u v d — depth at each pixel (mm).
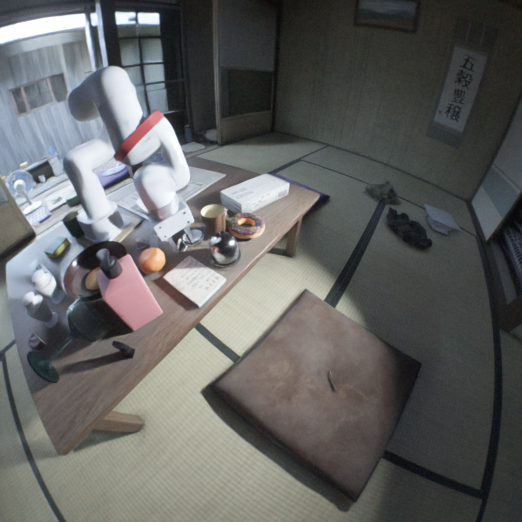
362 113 1996
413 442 414
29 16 555
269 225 639
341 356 607
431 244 1032
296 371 578
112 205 561
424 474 330
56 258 496
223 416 509
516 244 876
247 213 624
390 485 330
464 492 242
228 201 677
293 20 1684
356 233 1161
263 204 708
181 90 2168
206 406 527
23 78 1743
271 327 713
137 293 331
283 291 860
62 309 379
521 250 812
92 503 241
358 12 1279
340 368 581
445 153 1645
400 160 2029
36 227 1121
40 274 334
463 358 595
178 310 418
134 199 732
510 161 970
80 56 2352
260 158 1960
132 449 395
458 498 236
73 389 261
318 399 511
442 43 1042
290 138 2613
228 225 632
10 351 495
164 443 428
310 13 1536
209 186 815
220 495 338
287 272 935
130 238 576
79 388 266
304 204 737
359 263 988
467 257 1052
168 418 485
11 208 850
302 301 773
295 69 2106
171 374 589
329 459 383
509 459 254
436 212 1259
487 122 1183
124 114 284
